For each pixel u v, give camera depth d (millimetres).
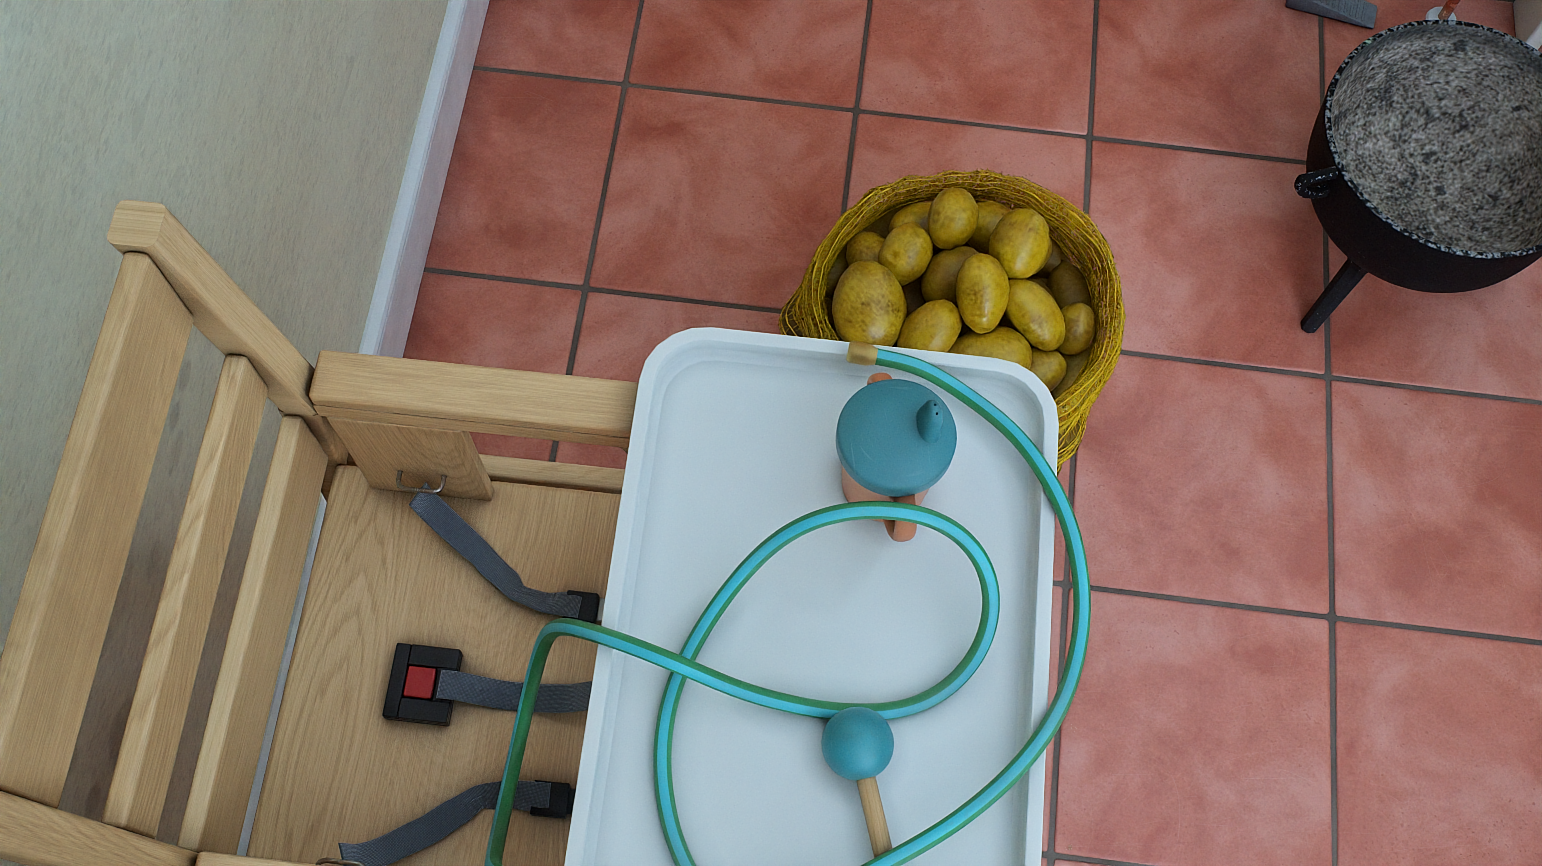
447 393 1077
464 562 1217
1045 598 998
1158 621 1781
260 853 1129
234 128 1338
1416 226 1869
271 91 1412
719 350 1077
